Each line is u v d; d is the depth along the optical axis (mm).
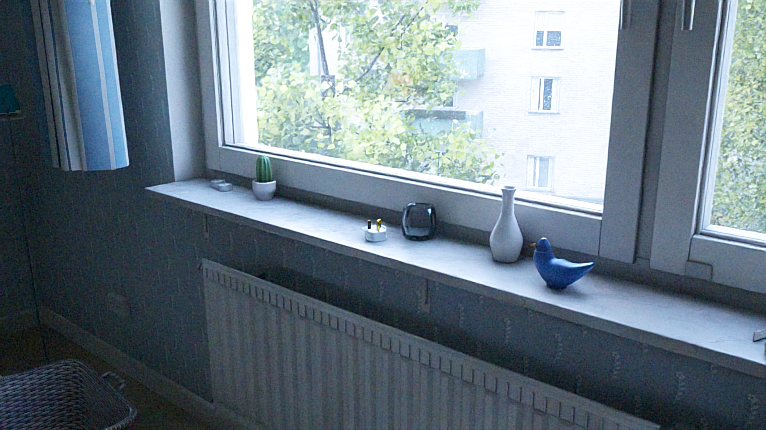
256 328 1738
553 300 1146
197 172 2042
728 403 1077
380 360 1463
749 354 961
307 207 1712
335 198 1713
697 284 1172
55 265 2675
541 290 1188
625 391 1189
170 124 1948
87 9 1766
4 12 2511
